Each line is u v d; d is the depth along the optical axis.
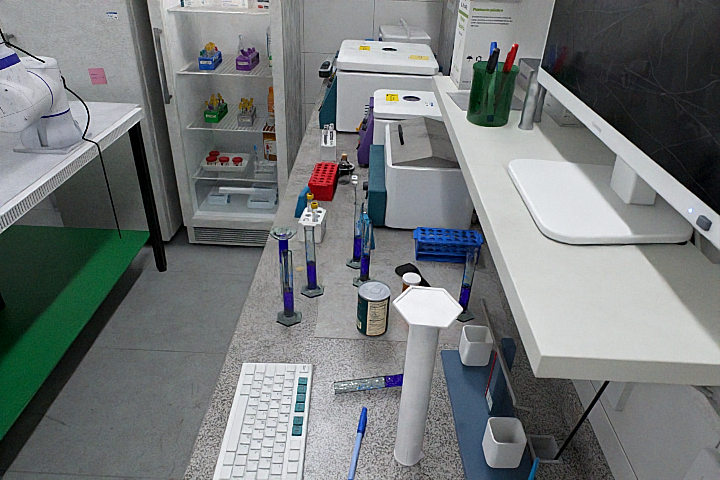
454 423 0.866
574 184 0.635
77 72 2.421
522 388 0.950
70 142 1.819
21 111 1.549
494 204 0.608
